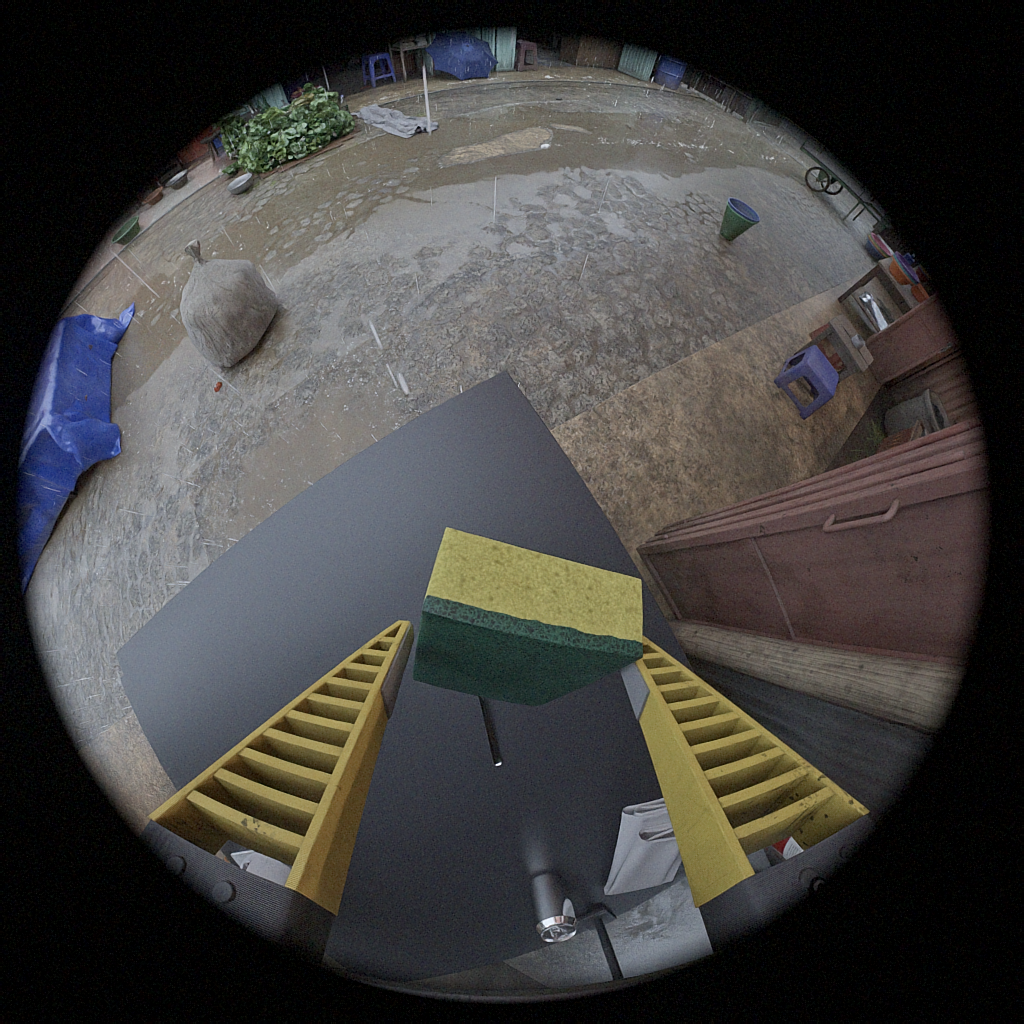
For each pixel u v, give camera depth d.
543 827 0.410
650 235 1.599
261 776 0.059
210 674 0.418
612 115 2.051
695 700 0.087
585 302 1.462
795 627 0.605
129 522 1.188
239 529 1.233
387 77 2.183
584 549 0.481
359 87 2.101
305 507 0.471
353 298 1.424
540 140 1.790
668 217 1.657
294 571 0.456
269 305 1.264
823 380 1.189
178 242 1.525
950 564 0.208
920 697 0.189
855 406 1.499
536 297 1.448
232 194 1.628
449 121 1.845
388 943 0.332
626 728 0.444
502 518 0.482
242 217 1.565
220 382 1.315
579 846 0.404
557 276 1.482
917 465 0.239
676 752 0.071
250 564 0.453
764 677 0.540
